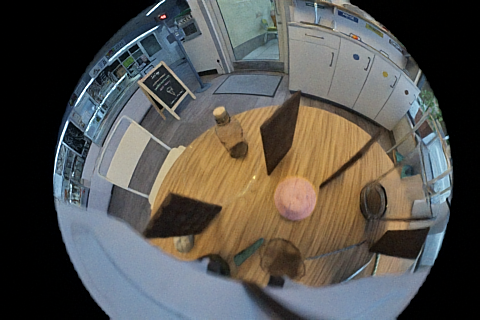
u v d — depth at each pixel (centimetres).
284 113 11.0
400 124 61.9
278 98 124.1
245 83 143.1
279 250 17.1
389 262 10.4
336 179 18.8
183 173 24.0
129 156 43.2
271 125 10.5
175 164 25.2
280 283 7.2
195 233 18.1
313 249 16.2
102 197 109.7
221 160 23.3
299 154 21.2
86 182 71.0
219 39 100.0
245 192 20.7
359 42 24.8
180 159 25.4
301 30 43.3
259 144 23.0
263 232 18.4
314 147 21.1
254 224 19.0
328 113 23.0
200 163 24.0
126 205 119.6
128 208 117.1
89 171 79.8
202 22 61.7
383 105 63.0
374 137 7.9
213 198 21.3
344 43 35.9
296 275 15.2
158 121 157.2
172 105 125.0
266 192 20.2
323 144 21.0
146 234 8.7
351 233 15.5
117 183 38.9
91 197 81.7
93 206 86.9
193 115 139.0
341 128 21.4
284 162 21.2
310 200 13.6
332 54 53.4
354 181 18.0
